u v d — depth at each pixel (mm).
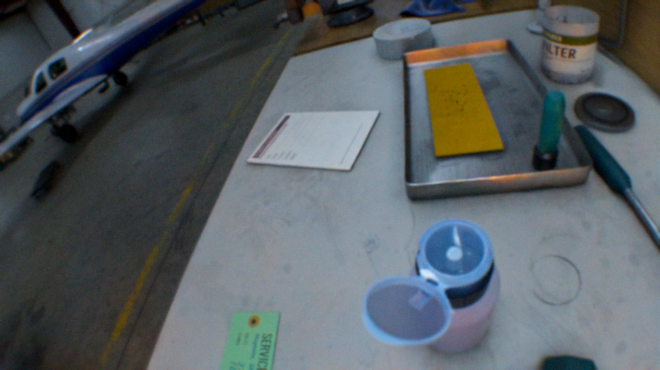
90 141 4581
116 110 5404
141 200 2421
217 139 2713
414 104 492
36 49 13575
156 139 3306
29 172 5326
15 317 1846
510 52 513
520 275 247
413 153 410
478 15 718
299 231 379
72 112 8507
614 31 393
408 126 453
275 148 524
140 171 2847
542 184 293
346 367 244
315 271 330
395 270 299
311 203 408
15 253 2719
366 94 567
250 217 427
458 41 619
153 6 5061
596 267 220
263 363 267
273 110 645
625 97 341
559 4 565
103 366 1307
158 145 3150
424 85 525
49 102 5309
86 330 1533
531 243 264
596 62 419
